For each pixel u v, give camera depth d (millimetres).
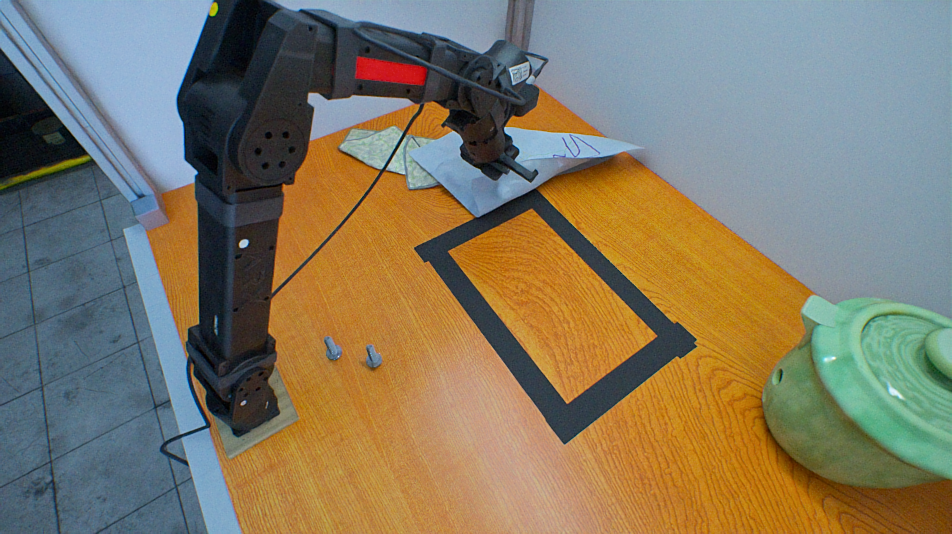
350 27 326
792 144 615
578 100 922
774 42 579
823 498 509
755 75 616
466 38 917
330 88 348
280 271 683
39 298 1675
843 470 454
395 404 563
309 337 617
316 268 688
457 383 582
